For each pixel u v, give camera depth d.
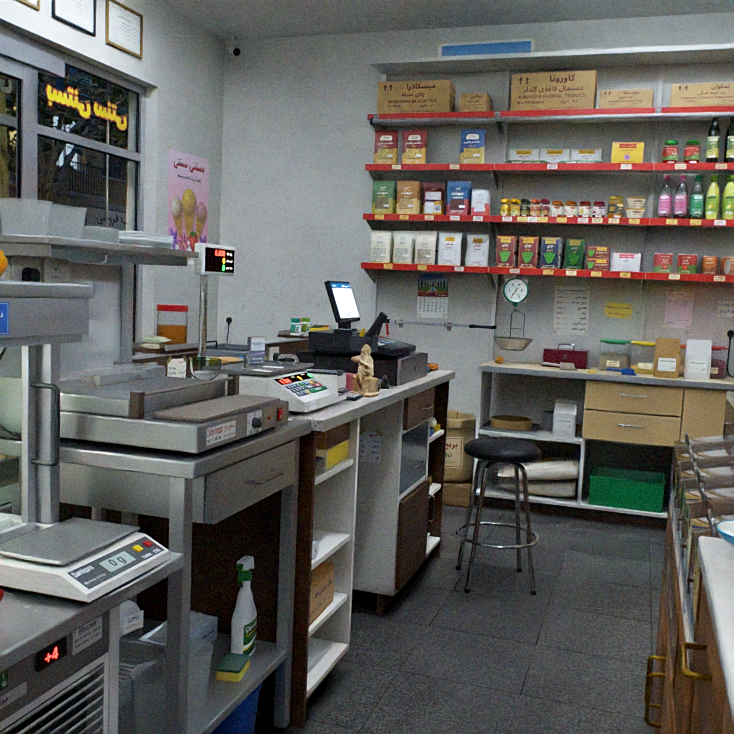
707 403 4.437
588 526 4.599
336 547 2.558
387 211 5.075
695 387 4.458
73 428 1.789
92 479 1.866
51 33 4.020
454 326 5.151
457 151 5.158
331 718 2.434
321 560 2.440
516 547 3.461
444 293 5.254
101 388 1.914
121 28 4.524
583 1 4.568
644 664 2.888
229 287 5.750
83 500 1.878
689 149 4.510
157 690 2.028
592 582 3.696
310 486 2.300
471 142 4.881
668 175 4.569
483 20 4.963
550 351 4.870
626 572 3.853
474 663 2.836
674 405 4.490
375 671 2.743
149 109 4.934
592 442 5.058
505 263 4.869
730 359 4.776
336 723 2.408
